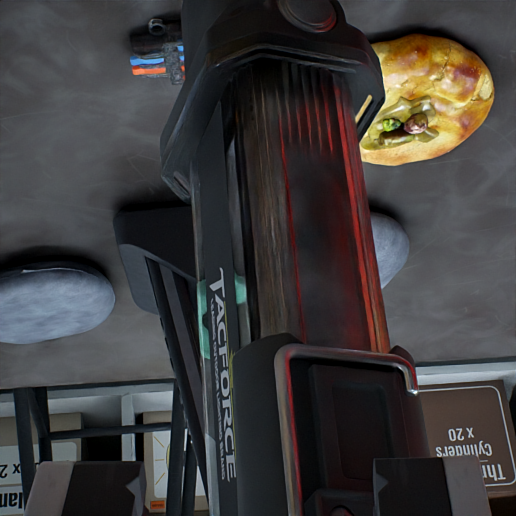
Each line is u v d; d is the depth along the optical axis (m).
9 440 2.378
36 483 0.182
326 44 0.311
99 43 0.558
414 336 0.779
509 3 0.557
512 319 0.771
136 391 2.376
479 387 2.423
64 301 0.681
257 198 0.292
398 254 0.670
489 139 0.631
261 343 0.265
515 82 0.598
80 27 0.549
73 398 2.369
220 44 0.310
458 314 0.762
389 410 0.257
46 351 0.761
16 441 2.377
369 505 0.242
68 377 0.788
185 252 0.631
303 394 0.256
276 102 0.306
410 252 0.705
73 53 0.561
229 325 0.290
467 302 0.752
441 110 0.583
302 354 0.258
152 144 0.615
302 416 0.254
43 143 0.608
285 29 0.309
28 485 1.942
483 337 0.786
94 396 2.370
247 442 0.257
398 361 0.264
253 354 0.265
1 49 0.556
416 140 0.600
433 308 0.754
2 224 0.657
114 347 0.763
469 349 0.796
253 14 0.310
